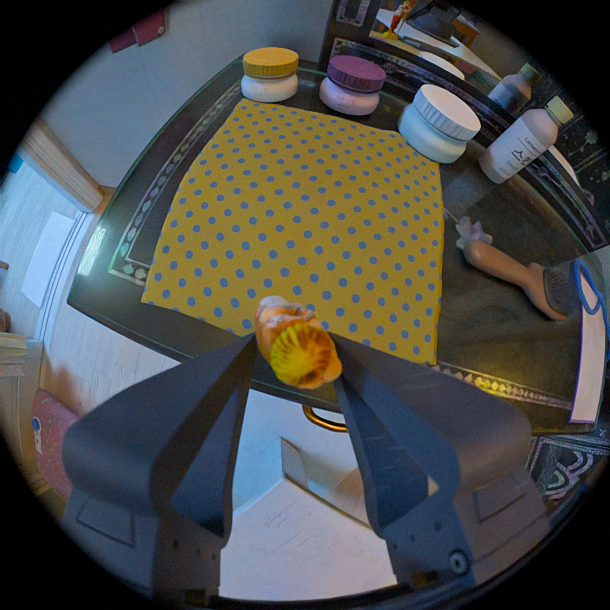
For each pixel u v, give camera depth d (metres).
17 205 0.708
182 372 0.053
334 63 0.161
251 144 0.189
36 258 0.715
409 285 0.187
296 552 0.137
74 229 0.785
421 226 0.199
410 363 0.061
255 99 0.195
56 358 0.691
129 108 0.350
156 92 0.314
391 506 0.051
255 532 0.137
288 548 0.137
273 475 0.544
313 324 0.055
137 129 0.433
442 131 0.178
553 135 0.131
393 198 0.199
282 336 0.053
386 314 0.181
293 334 0.051
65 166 0.511
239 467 0.755
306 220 0.183
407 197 0.202
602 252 0.290
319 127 0.203
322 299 0.175
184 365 0.057
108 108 0.334
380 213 0.194
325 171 0.194
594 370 0.230
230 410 0.069
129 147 0.512
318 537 0.143
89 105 0.302
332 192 0.191
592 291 0.257
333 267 0.180
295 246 0.179
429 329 0.184
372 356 0.069
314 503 0.149
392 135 0.207
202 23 0.166
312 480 0.783
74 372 0.704
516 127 0.153
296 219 0.182
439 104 0.160
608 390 0.382
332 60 0.162
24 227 0.716
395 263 0.189
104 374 0.735
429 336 0.183
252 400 0.805
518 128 0.151
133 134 0.453
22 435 0.454
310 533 0.143
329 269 0.180
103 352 0.749
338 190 0.192
